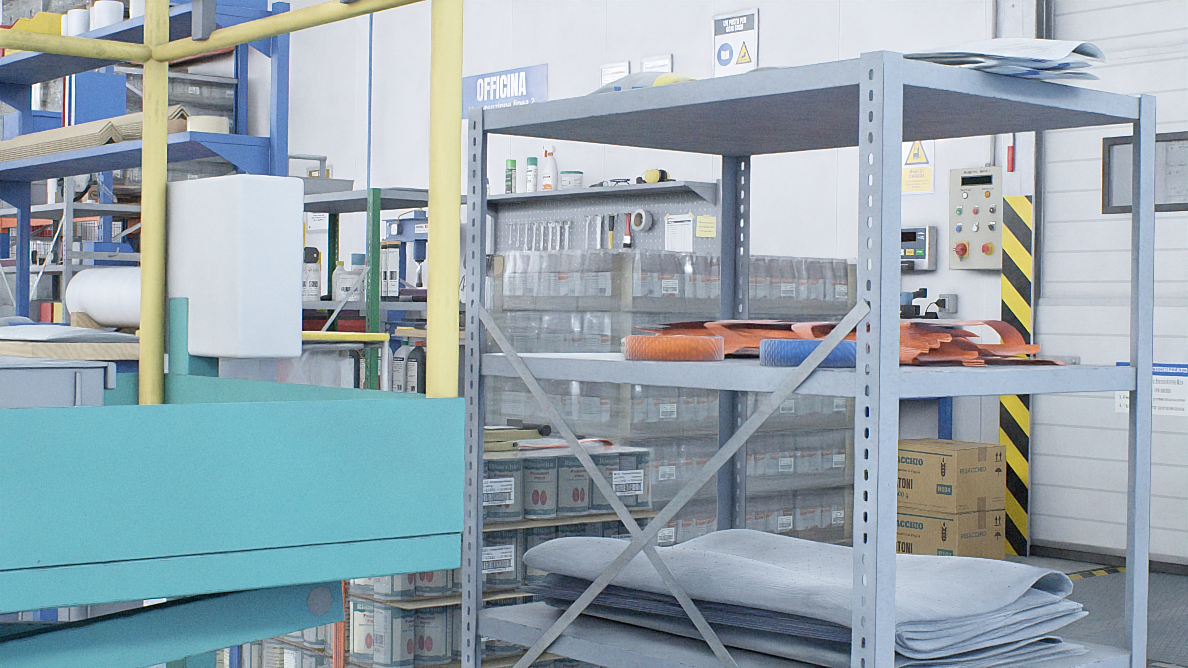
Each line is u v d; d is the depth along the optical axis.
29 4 12.766
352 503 1.740
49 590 1.539
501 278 6.239
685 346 2.384
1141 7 6.898
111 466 1.574
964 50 2.328
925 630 2.198
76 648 1.651
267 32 2.111
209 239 2.285
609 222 9.404
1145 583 2.395
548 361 2.519
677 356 2.383
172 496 1.613
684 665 2.290
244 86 12.499
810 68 2.121
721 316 3.021
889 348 2.039
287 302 2.268
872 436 2.035
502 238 10.236
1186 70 6.675
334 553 1.729
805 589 2.254
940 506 6.528
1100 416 6.899
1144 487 2.390
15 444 1.516
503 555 3.008
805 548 2.639
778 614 2.313
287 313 2.269
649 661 2.344
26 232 5.646
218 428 1.643
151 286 2.357
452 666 2.931
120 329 4.860
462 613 2.674
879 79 2.030
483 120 2.648
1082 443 6.963
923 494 6.596
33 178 5.499
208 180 2.290
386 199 6.641
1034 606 2.347
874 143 2.035
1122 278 6.893
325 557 1.723
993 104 2.235
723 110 2.348
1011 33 7.195
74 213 9.251
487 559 2.986
